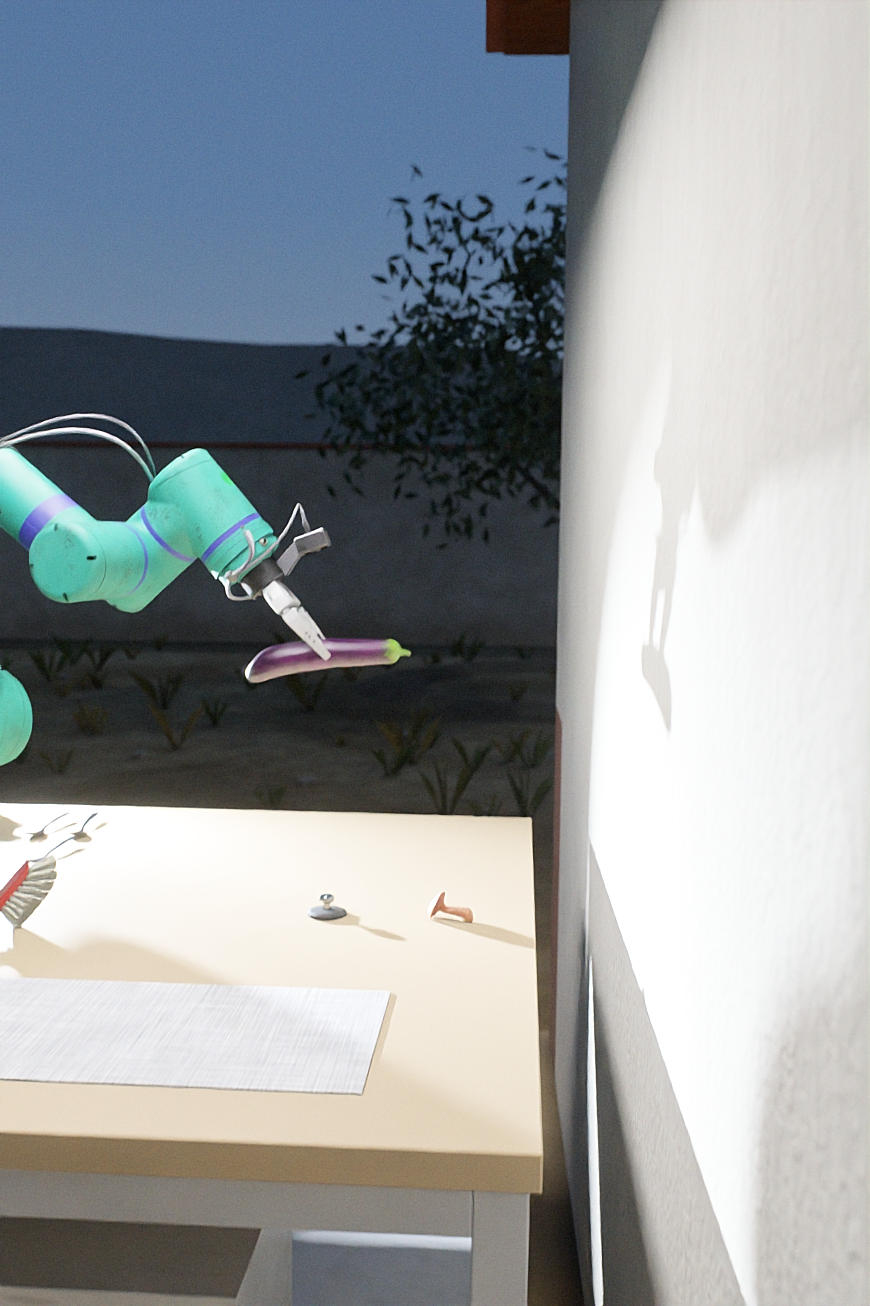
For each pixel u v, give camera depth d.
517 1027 1.245
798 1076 0.727
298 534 13.319
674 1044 1.180
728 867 0.938
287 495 13.282
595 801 2.010
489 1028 1.241
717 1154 0.965
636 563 1.522
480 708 8.536
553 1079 2.937
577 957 2.321
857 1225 0.612
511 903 1.654
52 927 1.535
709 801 1.019
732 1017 0.916
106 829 2.027
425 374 9.041
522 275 8.771
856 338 0.634
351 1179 1.007
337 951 1.460
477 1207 1.012
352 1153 1.005
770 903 0.802
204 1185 1.026
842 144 0.665
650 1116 1.333
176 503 1.638
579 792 2.330
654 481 1.373
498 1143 1.010
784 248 0.790
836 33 0.679
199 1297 1.213
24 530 1.570
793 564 0.756
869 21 0.620
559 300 9.946
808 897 0.711
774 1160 0.782
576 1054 2.312
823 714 0.685
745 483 0.897
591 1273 1.962
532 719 8.315
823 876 0.681
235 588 13.400
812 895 0.702
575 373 2.587
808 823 0.713
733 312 0.950
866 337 0.618
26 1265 1.260
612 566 1.801
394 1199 1.017
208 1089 1.101
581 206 2.490
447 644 13.379
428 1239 1.853
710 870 1.011
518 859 1.873
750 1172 0.849
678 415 1.211
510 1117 1.055
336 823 2.085
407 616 13.365
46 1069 1.133
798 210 0.756
